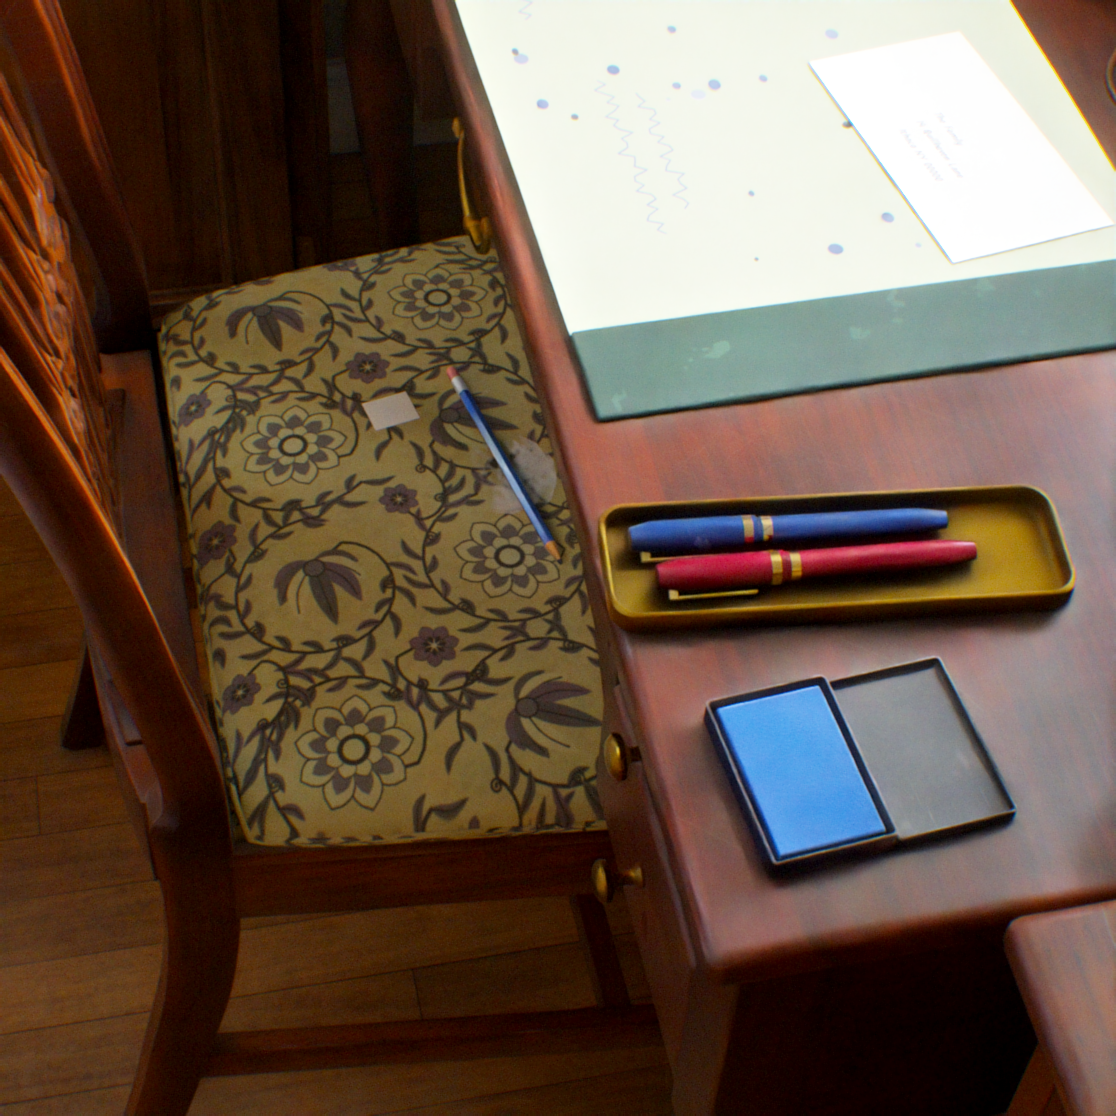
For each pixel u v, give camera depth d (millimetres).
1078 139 1107
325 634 1259
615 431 965
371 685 1237
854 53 1145
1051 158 1095
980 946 883
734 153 1088
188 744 1121
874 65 1139
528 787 1213
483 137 1094
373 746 1216
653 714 866
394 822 1207
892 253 1045
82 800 1729
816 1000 877
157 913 1666
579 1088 1588
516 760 1217
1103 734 869
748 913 809
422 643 1255
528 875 1260
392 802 1205
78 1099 1563
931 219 1061
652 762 855
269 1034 1414
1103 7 1191
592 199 1060
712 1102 932
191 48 1697
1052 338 1010
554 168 1074
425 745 1217
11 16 1244
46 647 1826
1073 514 945
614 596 886
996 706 876
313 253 1898
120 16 1653
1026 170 1088
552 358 993
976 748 859
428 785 1208
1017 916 817
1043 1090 812
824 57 1143
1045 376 1000
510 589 1283
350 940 1659
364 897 1259
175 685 1079
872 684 878
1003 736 866
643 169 1077
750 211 1060
